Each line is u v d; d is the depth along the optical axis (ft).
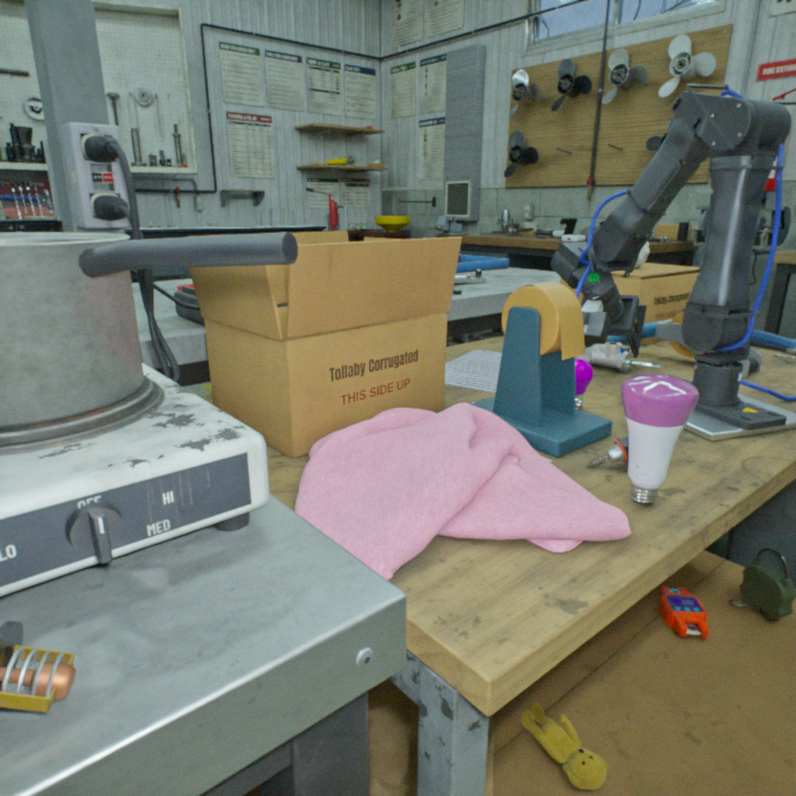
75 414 1.129
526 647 1.340
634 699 3.550
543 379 2.701
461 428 2.007
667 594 4.304
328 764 1.075
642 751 3.211
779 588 4.080
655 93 11.320
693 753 3.201
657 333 3.794
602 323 3.215
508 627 1.404
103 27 12.037
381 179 18.047
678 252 10.921
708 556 5.003
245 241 0.948
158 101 12.715
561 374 2.619
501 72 13.974
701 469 2.250
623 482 2.142
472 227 15.616
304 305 2.164
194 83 13.978
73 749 0.711
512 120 13.914
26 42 11.697
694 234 10.349
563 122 12.918
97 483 0.965
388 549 1.578
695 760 3.160
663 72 11.134
